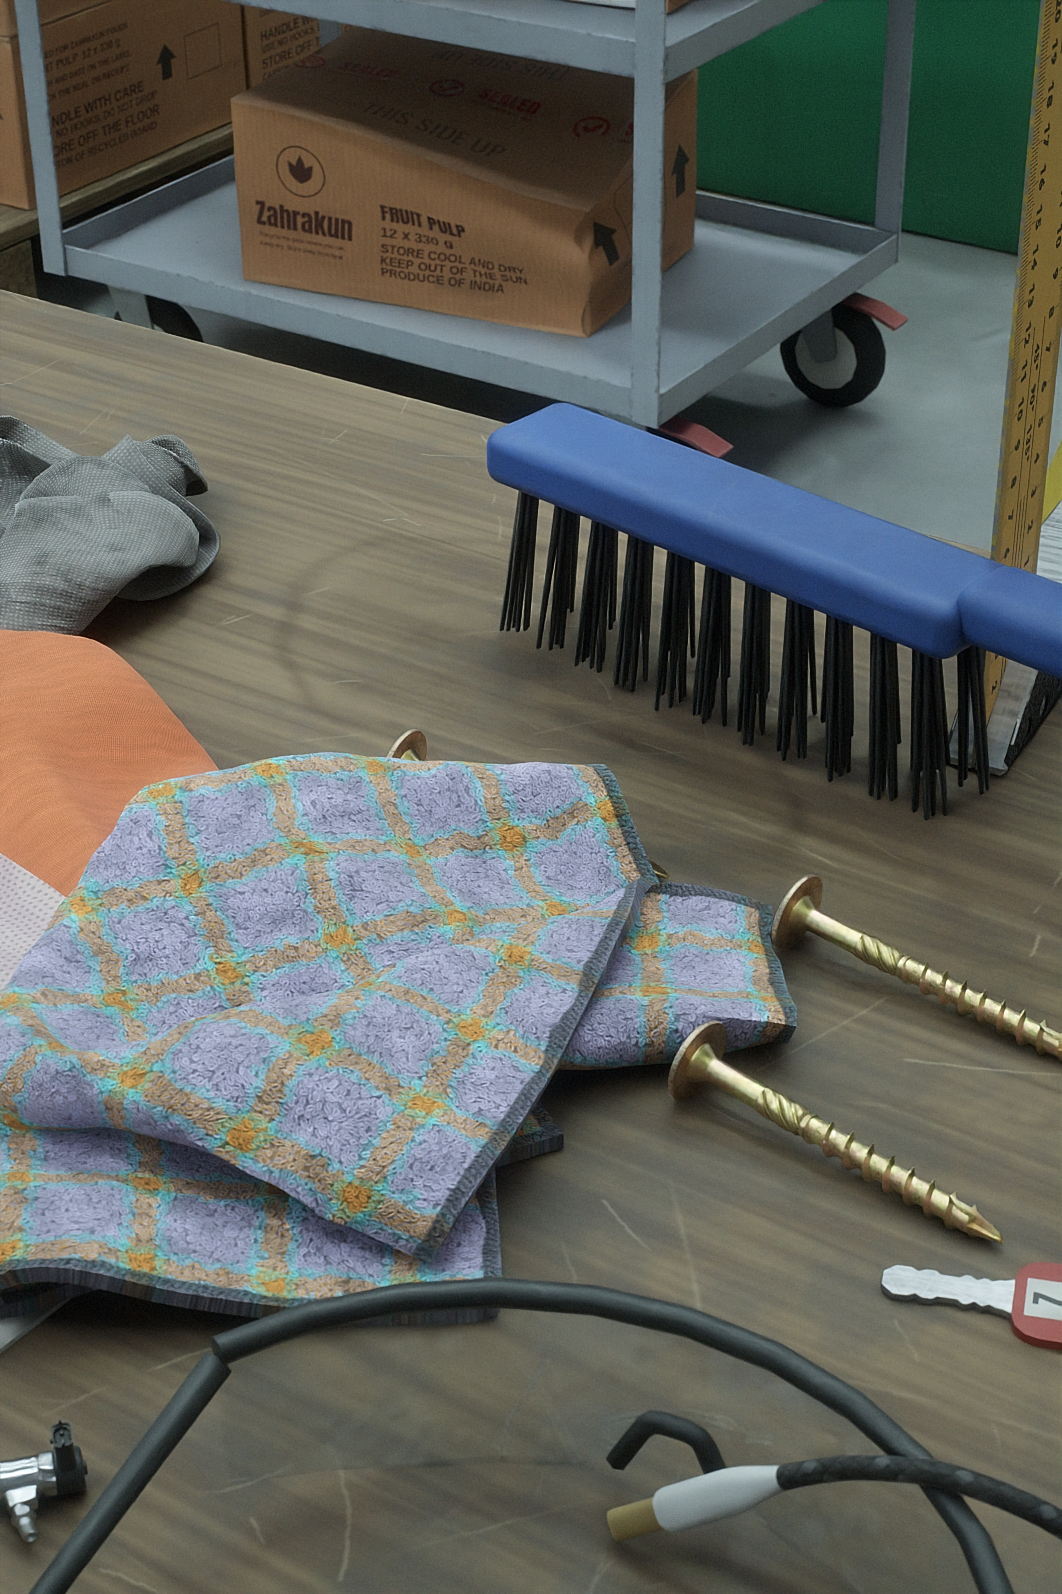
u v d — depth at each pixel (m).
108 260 2.859
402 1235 0.550
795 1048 0.620
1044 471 0.711
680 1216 0.571
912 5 2.765
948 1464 0.446
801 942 0.655
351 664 0.774
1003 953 0.651
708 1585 0.486
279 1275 0.547
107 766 0.690
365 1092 0.565
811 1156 0.587
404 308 2.805
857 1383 0.529
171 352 0.968
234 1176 0.569
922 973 0.629
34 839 0.656
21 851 0.657
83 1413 0.524
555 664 0.773
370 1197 0.551
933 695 0.683
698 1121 0.598
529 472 0.743
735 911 0.652
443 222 2.735
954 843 0.692
